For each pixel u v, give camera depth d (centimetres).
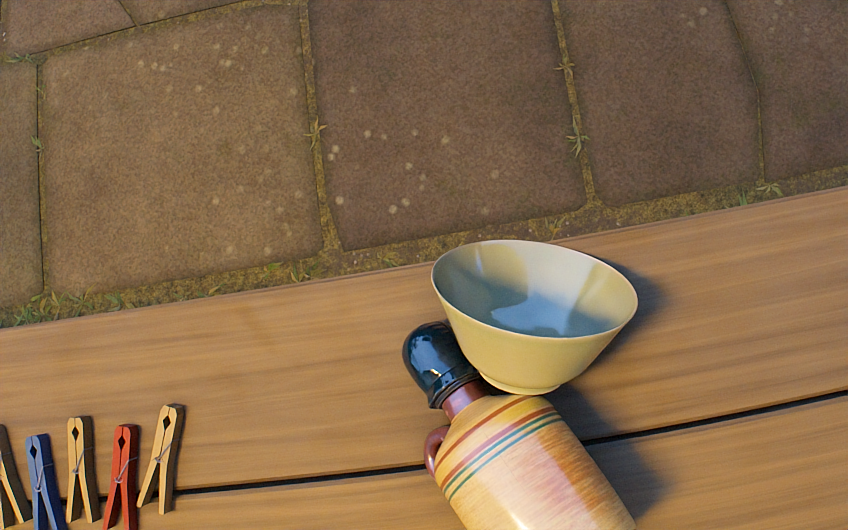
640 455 43.9
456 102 132.1
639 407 44.5
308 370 46.4
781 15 130.3
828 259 45.1
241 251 130.4
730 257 45.6
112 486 44.9
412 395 45.6
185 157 134.4
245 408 46.2
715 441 43.7
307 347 46.6
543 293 45.9
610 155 128.3
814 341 44.3
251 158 133.4
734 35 130.7
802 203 45.9
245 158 133.4
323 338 46.7
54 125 138.0
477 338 36.9
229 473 45.5
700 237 46.0
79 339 47.9
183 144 134.9
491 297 45.0
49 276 132.7
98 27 141.1
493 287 45.2
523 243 46.4
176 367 47.0
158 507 45.4
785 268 45.2
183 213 132.5
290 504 44.9
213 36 138.4
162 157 134.8
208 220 131.9
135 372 47.2
